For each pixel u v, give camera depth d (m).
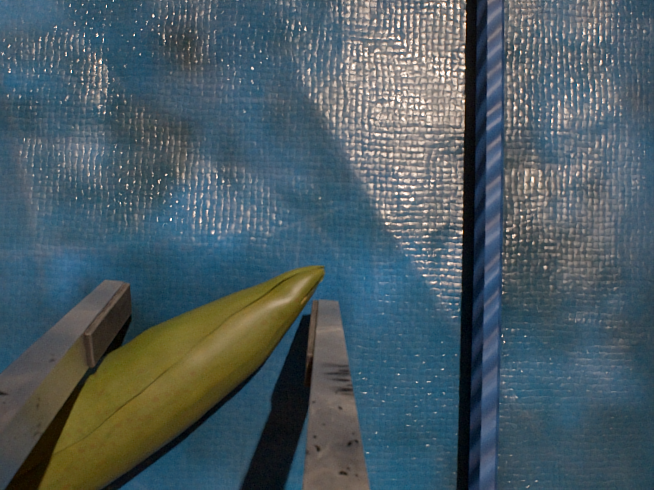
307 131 0.194
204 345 0.163
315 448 0.118
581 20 0.196
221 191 0.193
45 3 0.196
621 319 0.192
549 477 0.190
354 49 0.196
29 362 0.137
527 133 0.195
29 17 0.196
